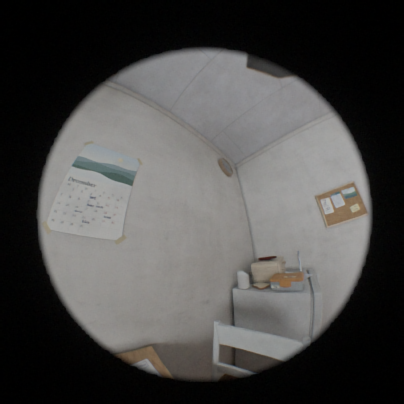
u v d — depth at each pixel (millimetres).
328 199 657
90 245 265
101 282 251
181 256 521
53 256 157
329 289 496
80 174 275
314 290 346
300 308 344
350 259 431
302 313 326
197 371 280
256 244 1152
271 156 1173
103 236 305
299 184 894
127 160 446
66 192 228
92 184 310
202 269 586
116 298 264
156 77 468
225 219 918
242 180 1470
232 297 683
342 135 499
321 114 604
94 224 291
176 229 552
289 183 978
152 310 332
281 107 699
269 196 1139
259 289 571
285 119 815
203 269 590
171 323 355
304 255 755
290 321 350
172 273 457
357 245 406
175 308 399
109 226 331
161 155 621
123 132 454
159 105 713
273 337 179
